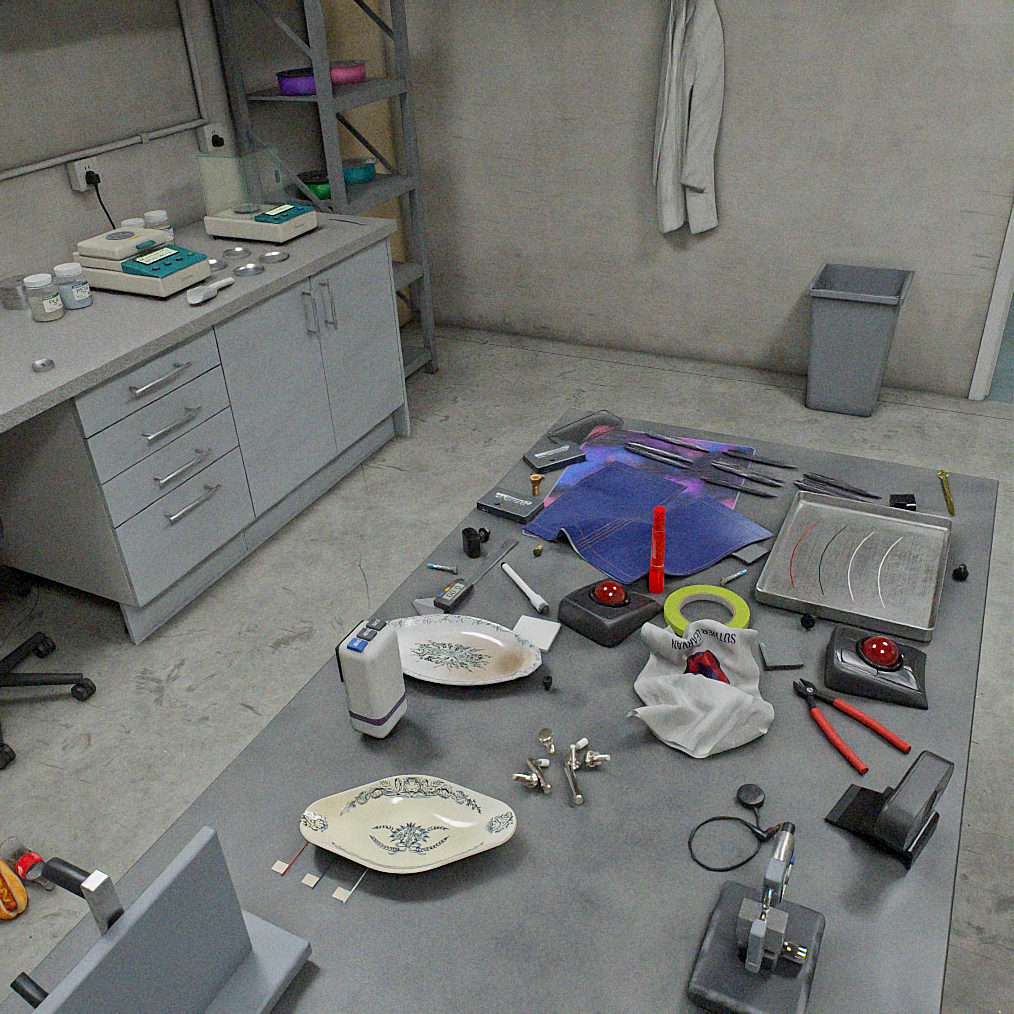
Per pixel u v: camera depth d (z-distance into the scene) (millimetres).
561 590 1411
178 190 3270
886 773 1085
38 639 2622
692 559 1453
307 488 3282
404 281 3870
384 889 986
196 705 2468
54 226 2864
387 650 1105
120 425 2399
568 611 1323
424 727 1183
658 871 988
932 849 995
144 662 2626
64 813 2182
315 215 3148
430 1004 878
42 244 2839
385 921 954
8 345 2401
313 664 2584
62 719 2448
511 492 1628
